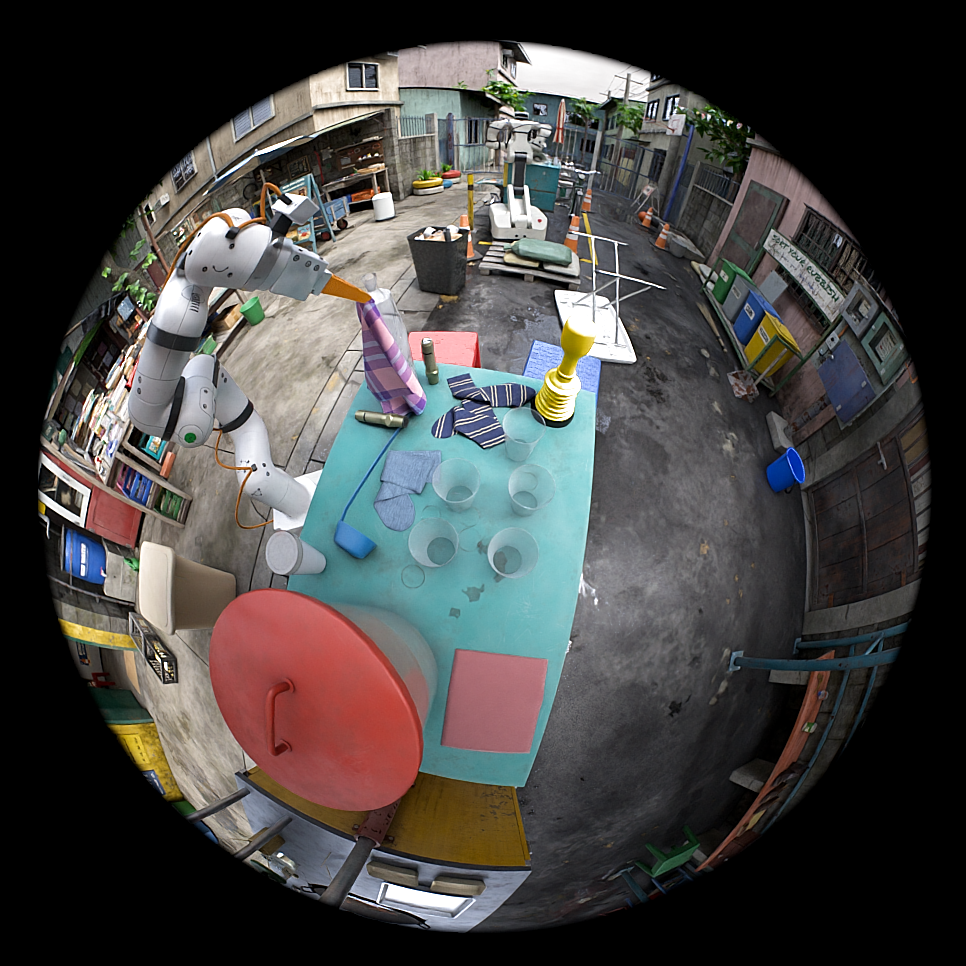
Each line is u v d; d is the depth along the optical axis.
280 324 1.860
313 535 0.535
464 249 1.584
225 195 1.593
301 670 0.210
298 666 0.211
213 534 1.232
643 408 1.552
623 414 1.529
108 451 0.535
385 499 0.563
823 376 0.801
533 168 1.693
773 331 1.238
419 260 1.615
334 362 1.648
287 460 1.402
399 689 0.218
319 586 0.500
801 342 1.221
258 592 0.239
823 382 0.813
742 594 1.159
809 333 1.071
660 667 1.059
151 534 1.179
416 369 0.680
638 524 1.311
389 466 0.573
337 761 0.173
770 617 1.085
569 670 1.080
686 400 1.600
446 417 0.628
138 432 1.488
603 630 1.141
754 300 1.379
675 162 2.125
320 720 0.190
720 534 1.289
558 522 0.555
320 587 0.499
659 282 2.198
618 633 1.133
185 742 0.569
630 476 1.398
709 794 0.612
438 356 1.092
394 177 2.685
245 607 0.230
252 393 1.587
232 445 1.440
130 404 0.139
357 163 2.245
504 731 0.411
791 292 1.099
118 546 0.918
